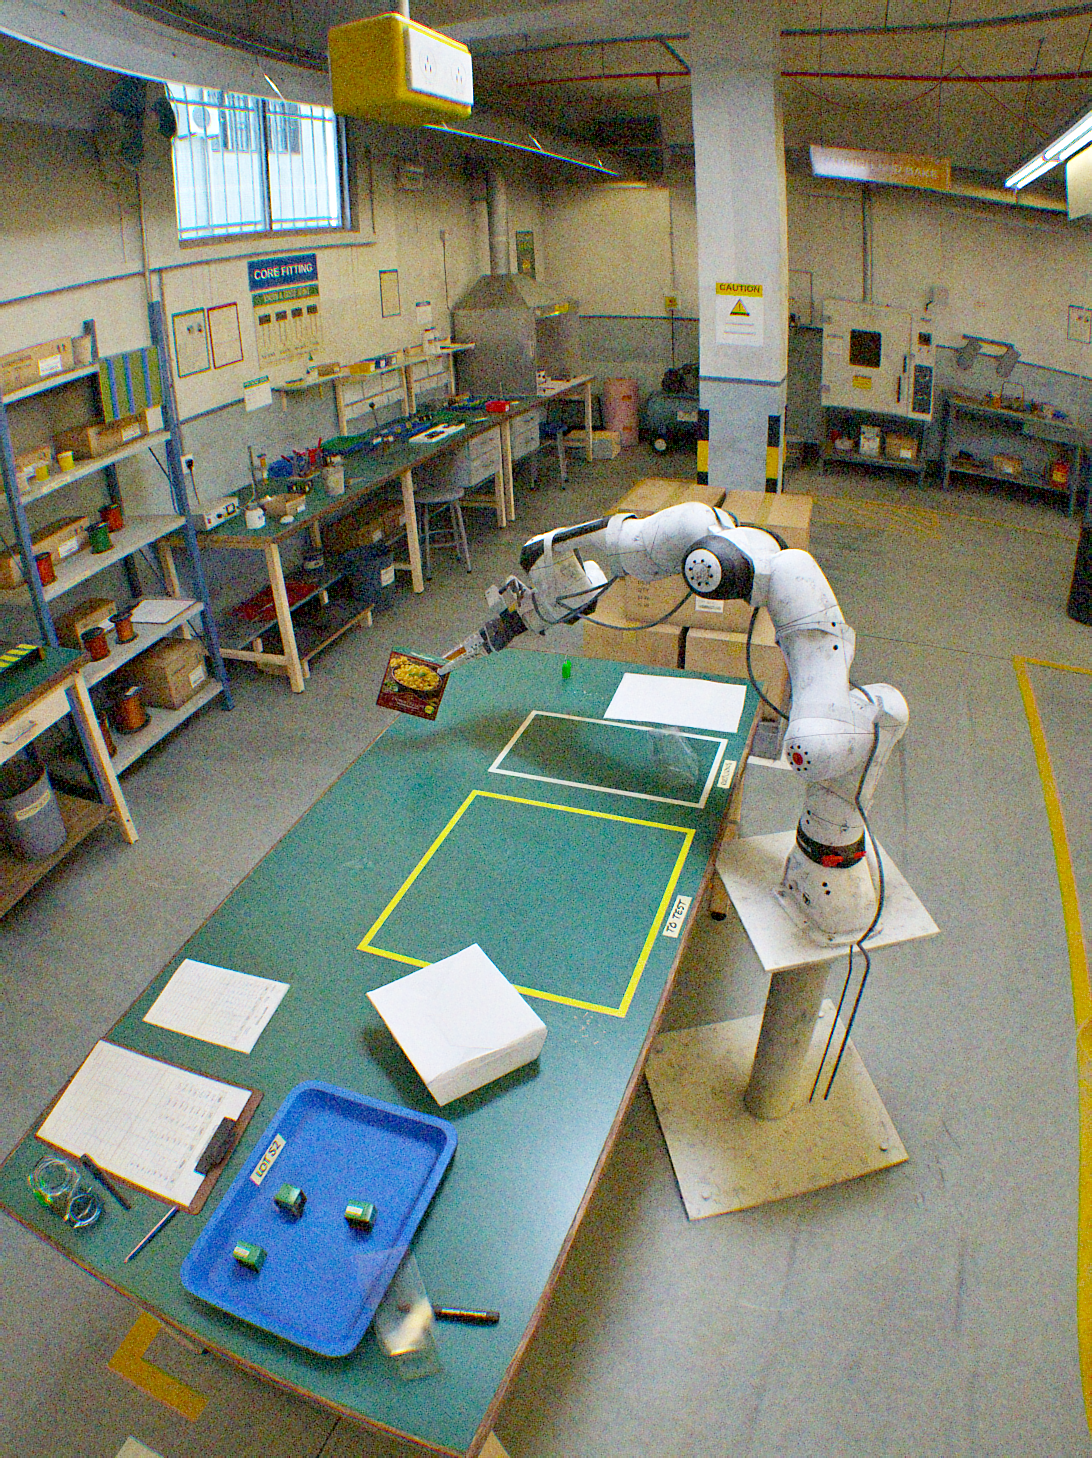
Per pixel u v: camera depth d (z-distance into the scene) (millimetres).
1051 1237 1457
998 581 4624
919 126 5026
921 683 3577
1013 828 2707
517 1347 808
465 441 4603
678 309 6710
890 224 5654
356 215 4262
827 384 5989
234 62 1939
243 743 3359
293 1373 761
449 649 3981
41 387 2233
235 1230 925
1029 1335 1270
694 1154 1788
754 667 2990
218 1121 1070
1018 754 3085
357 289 4475
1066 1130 1697
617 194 6298
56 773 2975
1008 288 5567
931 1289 1422
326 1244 920
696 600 2989
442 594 4553
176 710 3334
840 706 1248
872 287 6057
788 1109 1852
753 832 2771
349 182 4128
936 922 2368
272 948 1367
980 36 3379
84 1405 1209
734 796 1689
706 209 3082
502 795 1709
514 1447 1215
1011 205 5011
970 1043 1983
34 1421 1176
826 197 5715
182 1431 1190
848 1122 1819
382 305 4758
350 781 1770
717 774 1742
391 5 742
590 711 1970
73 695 2488
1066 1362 1205
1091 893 2397
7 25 1306
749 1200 1673
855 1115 1833
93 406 2946
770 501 3383
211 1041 1198
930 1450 1117
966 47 3533
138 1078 1124
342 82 747
